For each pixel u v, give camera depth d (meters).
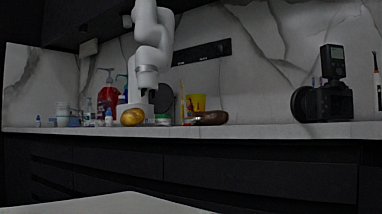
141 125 0.841
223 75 1.322
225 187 0.600
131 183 0.858
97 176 0.987
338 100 0.704
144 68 0.920
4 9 1.774
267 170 0.539
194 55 1.432
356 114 0.930
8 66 1.792
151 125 0.821
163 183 0.767
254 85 1.213
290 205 0.533
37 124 1.372
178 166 0.691
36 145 1.319
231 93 1.289
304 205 0.514
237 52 1.277
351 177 0.433
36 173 1.314
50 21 1.887
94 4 1.474
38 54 1.967
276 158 0.560
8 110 1.783
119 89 1.851
